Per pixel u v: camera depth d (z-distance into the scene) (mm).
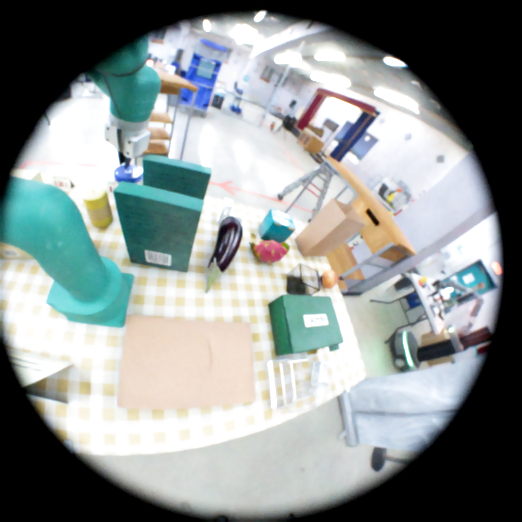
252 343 396
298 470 728
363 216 995
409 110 3745
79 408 179
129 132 217
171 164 294
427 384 633
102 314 244
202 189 359
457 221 820
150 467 504
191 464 590
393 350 1722
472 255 2814
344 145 5432
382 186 4108
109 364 246
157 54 7036
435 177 3702
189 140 2405
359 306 1933
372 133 5783
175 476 521
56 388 174
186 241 317
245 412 302
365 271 1631
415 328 2510
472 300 2731
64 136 1325
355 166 6857
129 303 322
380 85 3714
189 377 285
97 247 344
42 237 101
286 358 394
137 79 140
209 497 500
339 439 930
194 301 392
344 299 1860
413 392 692
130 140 231
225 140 3011
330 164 1257
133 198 221
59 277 149
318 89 6122
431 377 626
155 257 356
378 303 2212
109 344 264
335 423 1010
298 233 750
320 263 702
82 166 1246
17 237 85
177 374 279
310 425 946
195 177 329
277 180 2845
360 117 4587
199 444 234
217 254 423
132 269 362
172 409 254
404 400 724
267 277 530
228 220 448
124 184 219
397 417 720
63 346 216
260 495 574
